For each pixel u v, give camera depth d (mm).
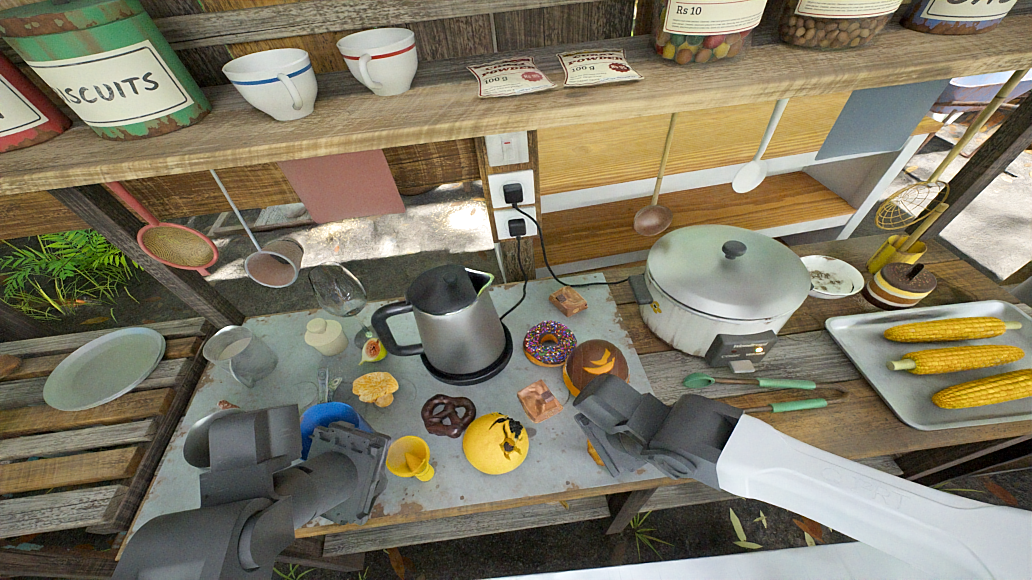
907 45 456
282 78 383
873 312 815
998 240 1977
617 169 1084
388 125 413
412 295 654
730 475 342
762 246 715
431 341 694
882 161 1252
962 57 421
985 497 1230
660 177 687
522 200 791
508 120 408
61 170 398
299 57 437
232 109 480
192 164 406
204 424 643
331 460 408
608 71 443
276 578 1225
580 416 558
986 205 2164
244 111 472
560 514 1031
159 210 783
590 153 1156
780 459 331
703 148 1127
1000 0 434
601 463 639
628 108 413
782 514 1240
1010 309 770
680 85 427
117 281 2214
